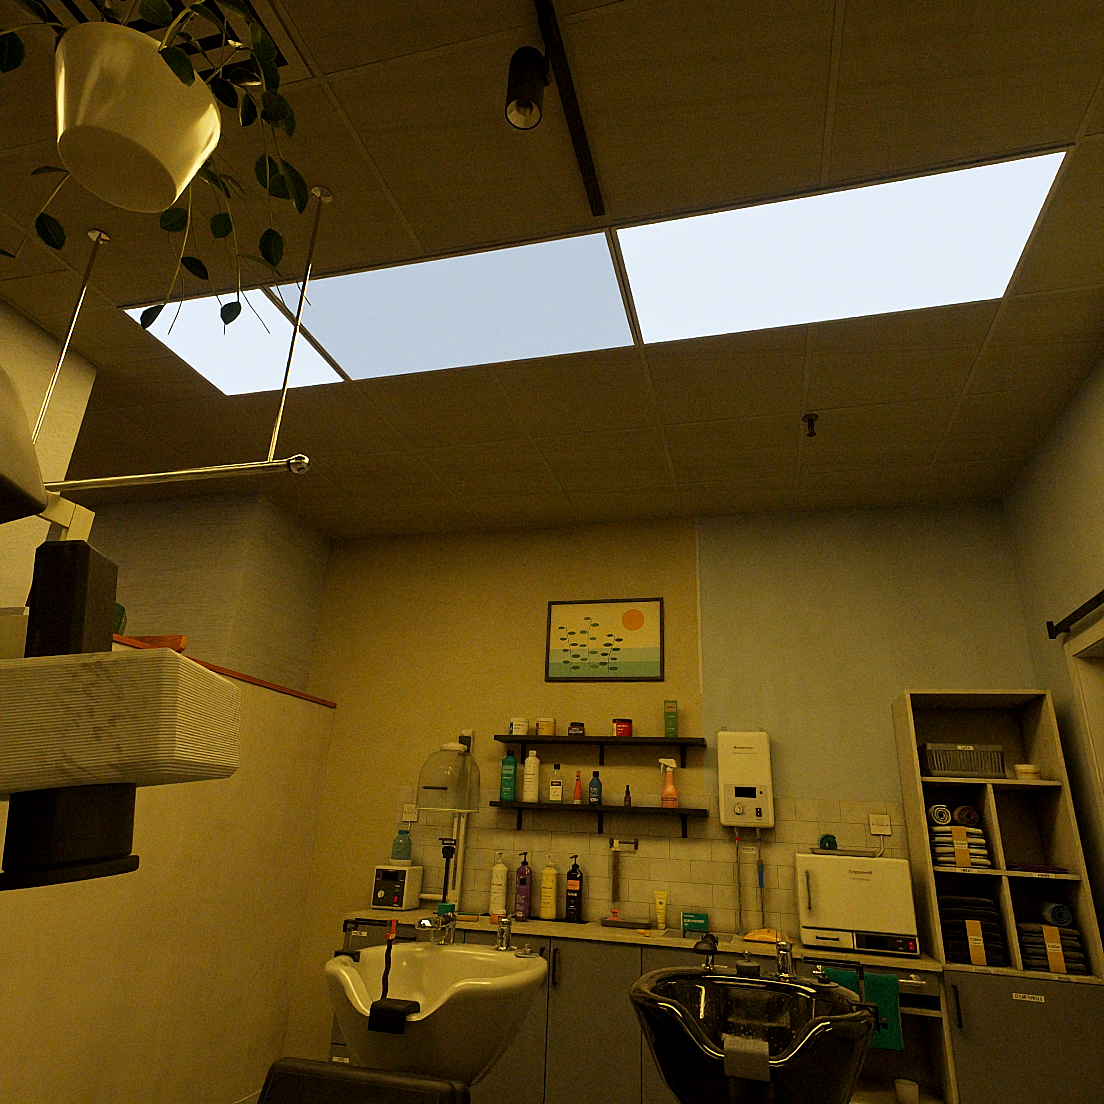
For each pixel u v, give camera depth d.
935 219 2.146
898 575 3.822
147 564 4.181
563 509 4.196
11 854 0.099
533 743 3.999
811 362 2.816
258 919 3.658
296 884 3.962
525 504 4.156
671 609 4.071
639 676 3.975
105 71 0.825
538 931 3.272
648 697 3.935
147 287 2.588
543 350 2.801
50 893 2.620
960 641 3.637
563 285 2.464
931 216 2.137
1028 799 3.332
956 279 2.366
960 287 2.399
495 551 4.485
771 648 3.858
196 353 2.925
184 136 0.879
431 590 4.505
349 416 3.340
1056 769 3.052
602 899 3.642
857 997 1.830
